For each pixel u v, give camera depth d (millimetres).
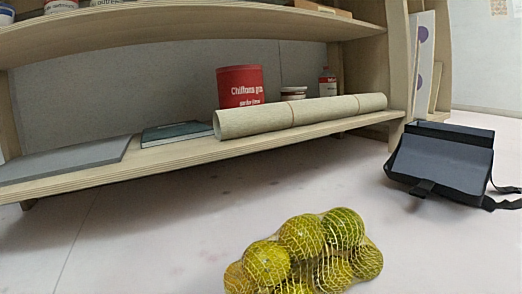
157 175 873
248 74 696
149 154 476
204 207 609
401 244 373
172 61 831
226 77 698
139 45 756
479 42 1493
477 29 1471
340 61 1085
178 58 839
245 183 752
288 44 1060
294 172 809
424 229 397
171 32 649
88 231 475
